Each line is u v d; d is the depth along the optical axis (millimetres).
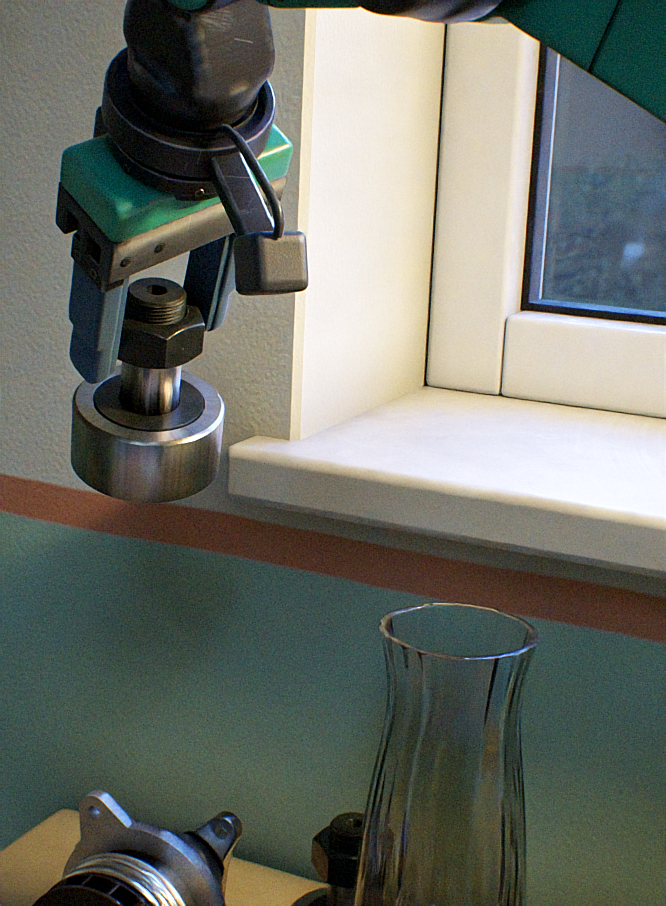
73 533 869
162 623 854
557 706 756
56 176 824
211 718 852
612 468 765
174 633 851
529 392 915
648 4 351
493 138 893
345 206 805
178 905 671
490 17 390
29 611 895
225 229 546
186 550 836
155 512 840
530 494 712
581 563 706
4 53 823
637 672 734
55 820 881
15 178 837
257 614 824
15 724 918
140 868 675
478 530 723
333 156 783
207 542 829
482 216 905
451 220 914
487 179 899
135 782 885
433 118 899
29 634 898
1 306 859
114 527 855
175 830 746
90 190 504
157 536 843
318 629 809
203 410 618
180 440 592
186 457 597
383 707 801
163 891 670
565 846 770
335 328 815
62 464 862
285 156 536
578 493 716
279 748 836
